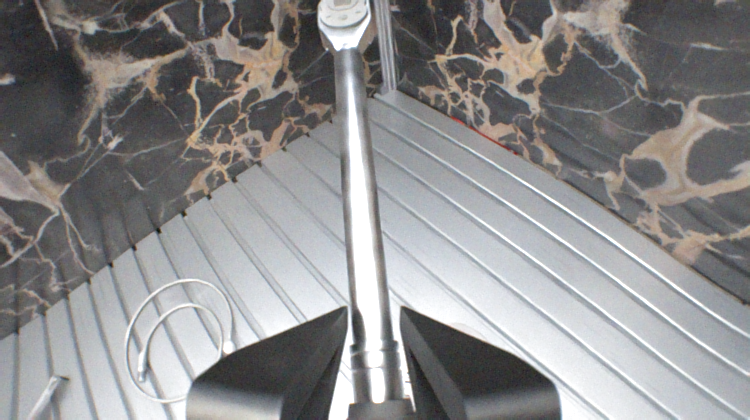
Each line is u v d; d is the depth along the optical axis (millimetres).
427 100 690
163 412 371
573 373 360
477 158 601
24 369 411
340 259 494
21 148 357
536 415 63
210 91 511
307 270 488
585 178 502
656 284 409
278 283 479
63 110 373
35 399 382
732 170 314
